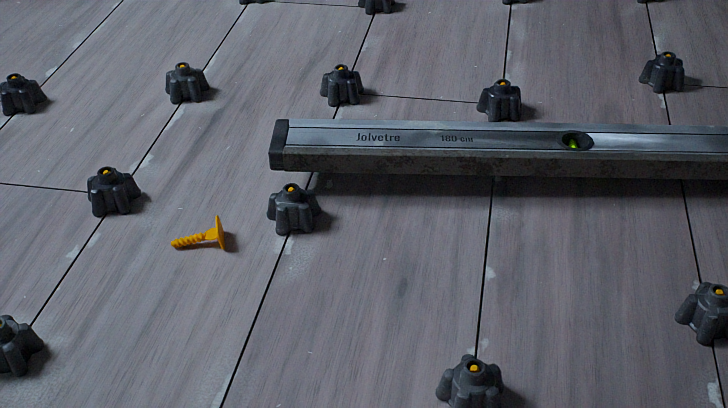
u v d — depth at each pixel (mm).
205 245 809
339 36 1151
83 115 1004
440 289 753
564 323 716
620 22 1164
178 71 1009
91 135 968
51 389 673
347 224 829
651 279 756
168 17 1212
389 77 1058
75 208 860
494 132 859
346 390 665
